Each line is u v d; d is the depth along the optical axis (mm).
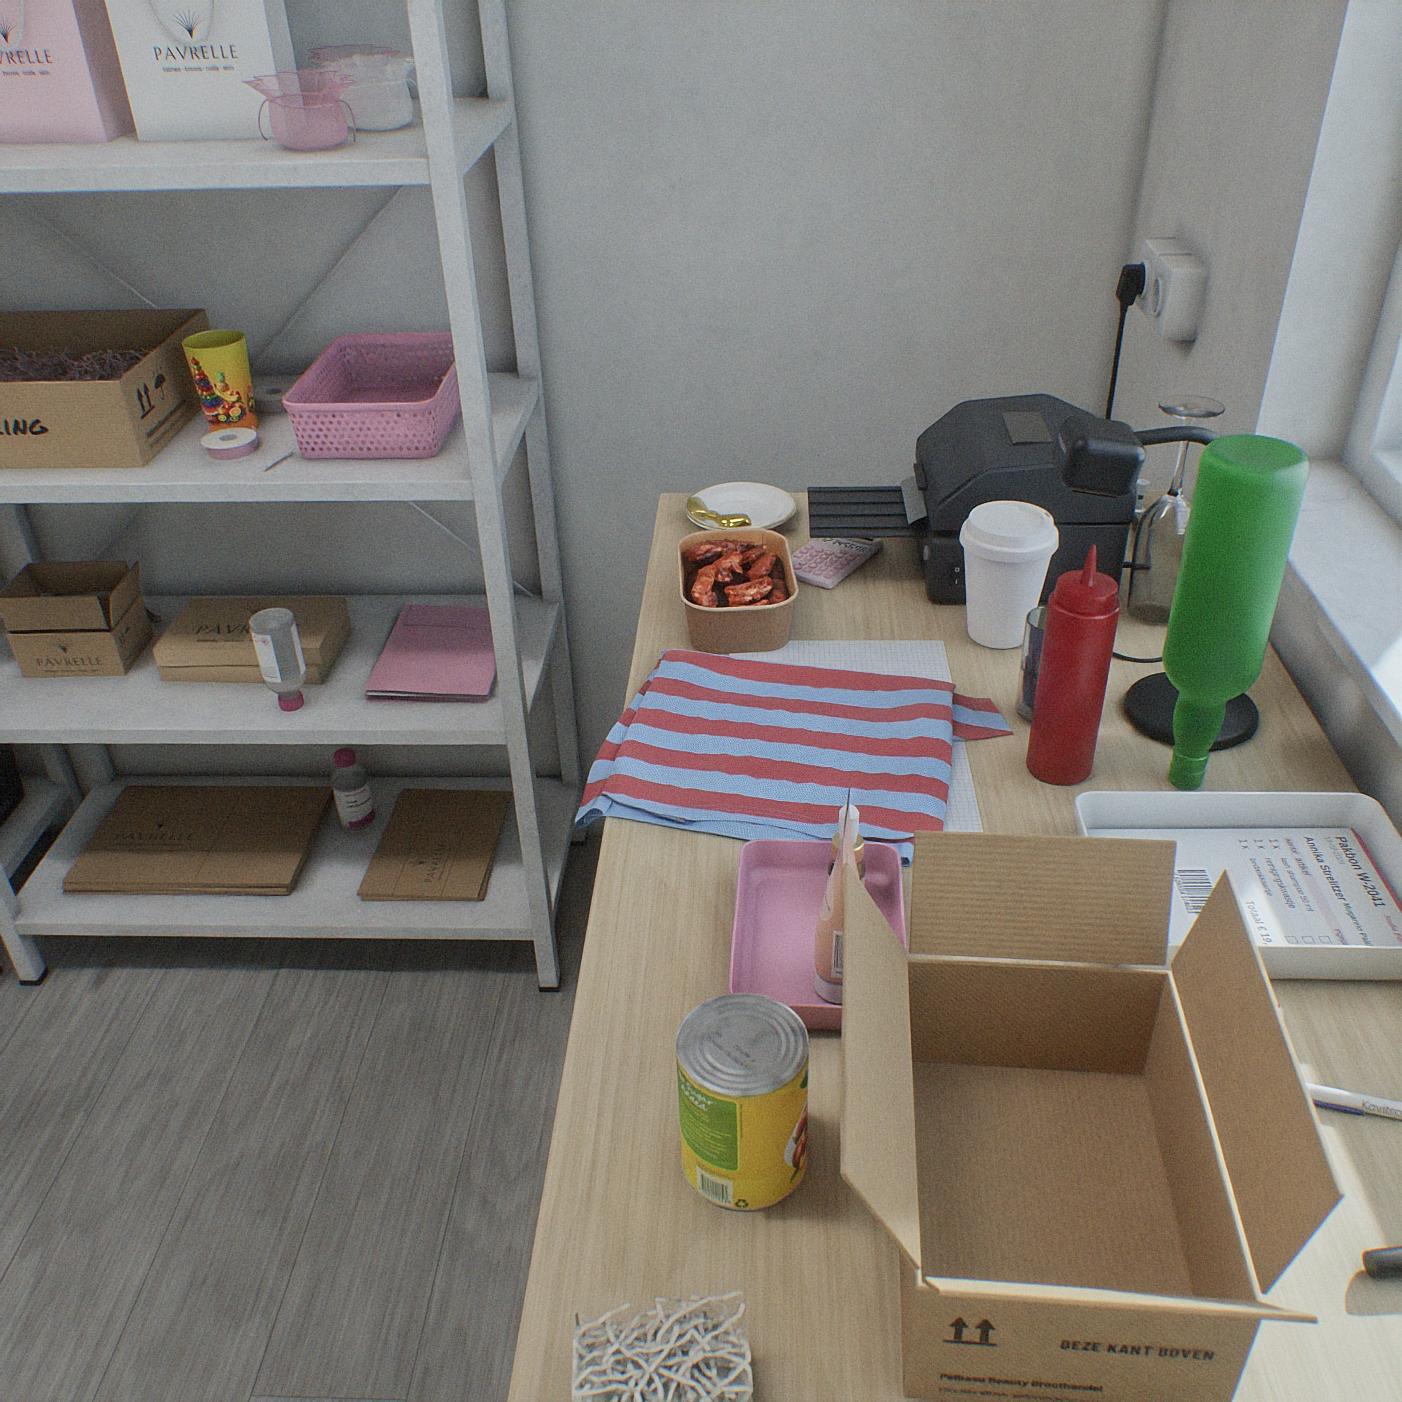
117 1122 1951
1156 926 779
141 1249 1774
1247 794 1019
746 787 1099
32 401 1668
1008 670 1248
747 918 968
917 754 1116
